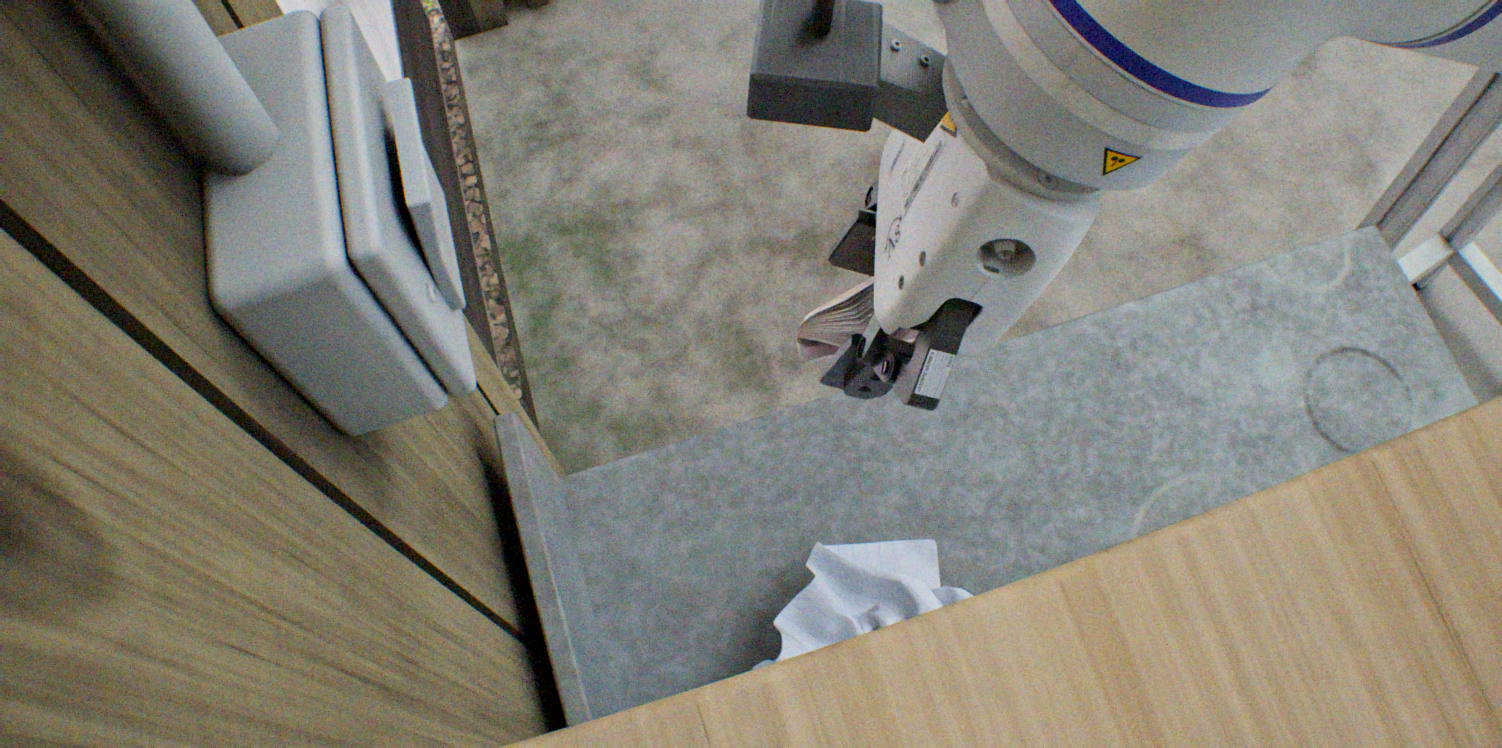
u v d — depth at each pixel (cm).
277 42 27.3
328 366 28.0
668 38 183.6
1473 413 16.6
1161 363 64.2
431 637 34.9
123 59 22.6
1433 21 28.1
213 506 21.6
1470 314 160.2
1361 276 66.5
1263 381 63.6
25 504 14.9
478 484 50.5
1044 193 36.1
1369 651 15.1
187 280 23.5
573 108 177.7
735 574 59.3
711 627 58.1
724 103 177.5
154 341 21.3
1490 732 14.5
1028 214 36.1
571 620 49.9
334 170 26.0
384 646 29.9
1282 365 64.0
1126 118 30.9
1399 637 15.1
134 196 21.7
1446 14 27.8
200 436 22.0
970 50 33.1
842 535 60.2
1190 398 63.2
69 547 15.7
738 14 185.6
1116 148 32.4
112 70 21.9
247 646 21.1
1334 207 168.4
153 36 20.9
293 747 21.7
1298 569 15.6
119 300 19.8
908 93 35.9
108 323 19.1
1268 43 27.7
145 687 16.7
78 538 16.1
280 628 23.1
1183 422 62.6
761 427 62.8
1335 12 27.0
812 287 163.1
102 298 19.5
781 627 55.9
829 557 57.3
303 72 26.8
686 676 57.0
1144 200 169.0
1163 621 15.3
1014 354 64.5
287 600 24.0
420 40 162.0
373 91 28.7
